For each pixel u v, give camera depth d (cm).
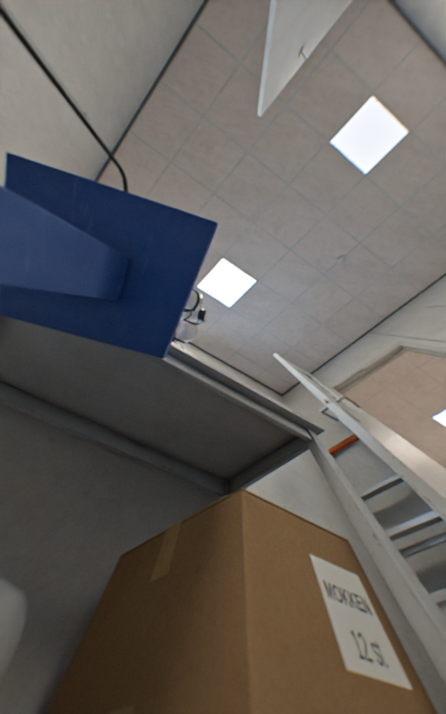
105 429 62.6
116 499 52.1
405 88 160.9
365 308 225.8
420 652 60.7
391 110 165.7
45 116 132.6
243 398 54.8
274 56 53.7
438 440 294.1
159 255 28.6
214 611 18.7
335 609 21.8
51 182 25.7
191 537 28.2
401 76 158.5
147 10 129.7
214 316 232.5
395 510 98.4
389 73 157.9
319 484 116.7
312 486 110.5
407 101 163.6
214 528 26.7
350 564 29.0
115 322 32.4
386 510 100.9
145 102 167.0
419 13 143.6
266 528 25.6
